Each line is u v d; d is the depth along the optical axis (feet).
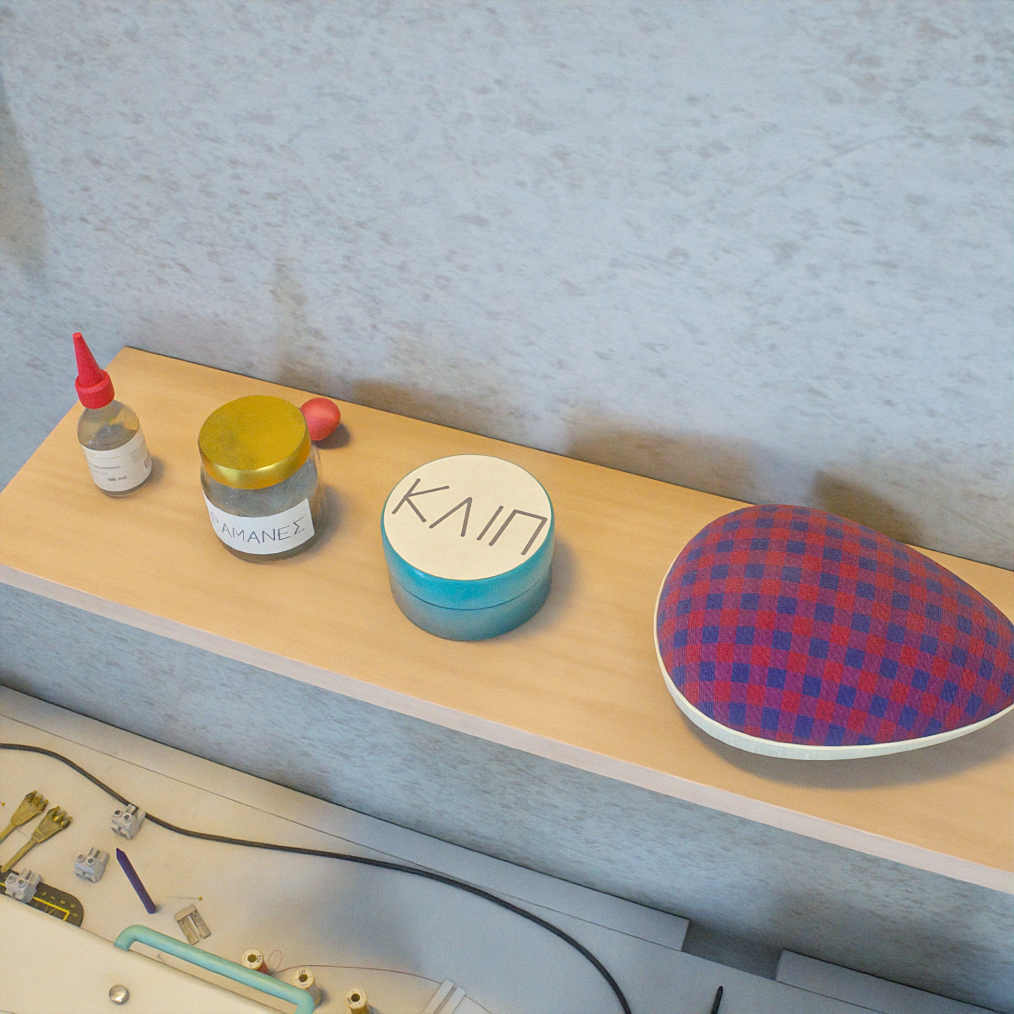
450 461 2.005
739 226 1.759
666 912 3.413
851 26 1.491
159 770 3.712
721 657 1.709
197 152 2.011
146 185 2.104
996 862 1.691
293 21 1.766
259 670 3.212
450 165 1.858
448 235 1.957
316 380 2.316
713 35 1.564
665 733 1.841
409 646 1.950
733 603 1.734
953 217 1.628
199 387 2.352
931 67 1.492
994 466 1.903
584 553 2.074
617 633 1.964
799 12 1.502
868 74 1.528
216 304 2.261
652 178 1.752
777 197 1.703
